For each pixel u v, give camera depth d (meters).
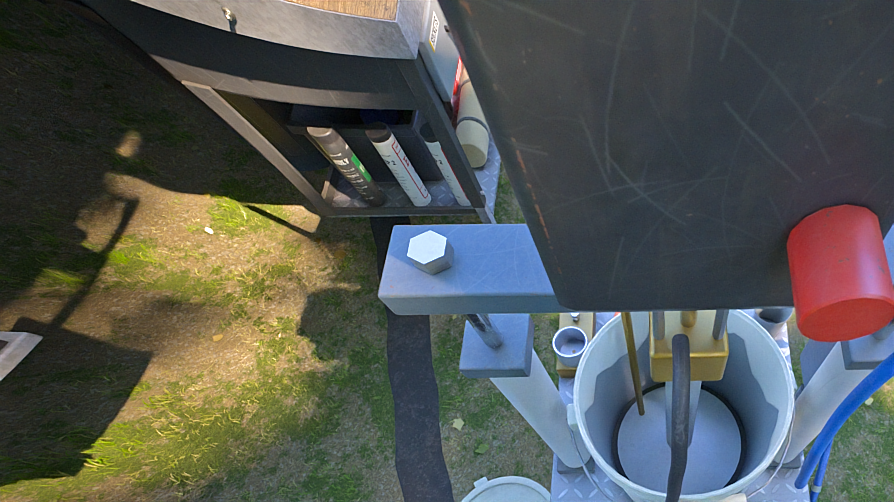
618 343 0.760
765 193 0.221
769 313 1.095
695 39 0.159
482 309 0.401
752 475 0.619
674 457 0.465
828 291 0.216
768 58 0.165
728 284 0.286
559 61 0.164
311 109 1.358
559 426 0.737
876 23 0.157
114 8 1.048
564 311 0.405
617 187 0.216
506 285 0.385
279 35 0.972
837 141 0.197
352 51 0.978
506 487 1.400
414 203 1.433
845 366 0.534
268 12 0.945
